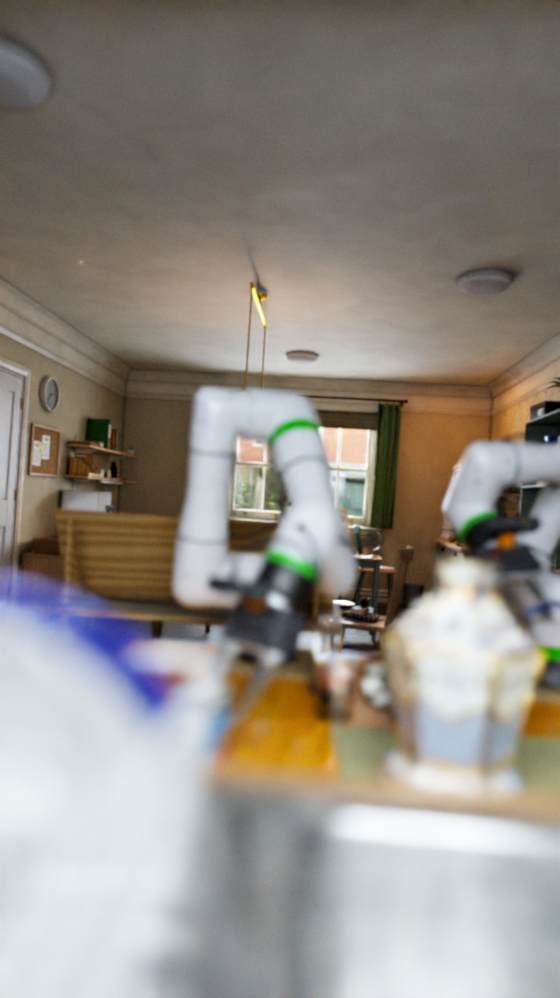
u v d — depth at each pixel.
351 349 5.974
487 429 7.399
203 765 0.568
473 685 0.772
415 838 0.475
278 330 5.462
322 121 2.409
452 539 6.736
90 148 2.705
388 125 2.407
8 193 3.175
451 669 0.779
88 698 0.302
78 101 2.377
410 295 4.338
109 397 7.205
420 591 7.139
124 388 7.706
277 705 1.262
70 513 2.086
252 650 1.039
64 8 1.913
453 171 2.706
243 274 4.135
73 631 0.351
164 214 3.309
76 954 0.333
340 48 2.012
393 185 2.859
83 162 2.826
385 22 1.890
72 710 0.329
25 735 0.345
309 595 1.074
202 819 0.481
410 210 3.091
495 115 2.303
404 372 6.851
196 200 3.128
